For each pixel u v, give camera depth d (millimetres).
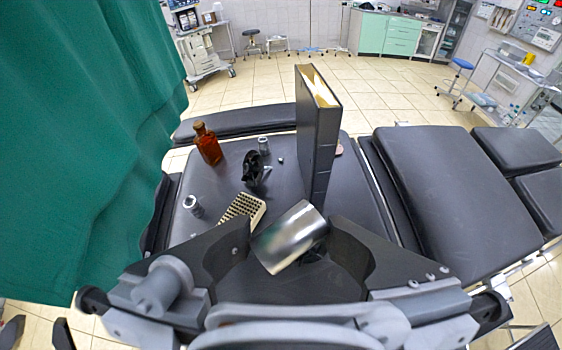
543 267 767
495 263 263
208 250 87
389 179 473
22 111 66
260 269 322
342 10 2529
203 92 2562
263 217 384
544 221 288
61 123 104
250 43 3052
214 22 2705
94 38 124
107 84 160
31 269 68
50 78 90
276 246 110
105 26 133
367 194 398
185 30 2242
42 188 87
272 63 3017
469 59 2537
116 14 146
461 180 394
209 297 60
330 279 302
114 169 163
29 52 69
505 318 568
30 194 78
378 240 91
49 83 90
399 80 2484
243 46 3287
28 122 71
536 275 755
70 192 110
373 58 3079
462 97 2230
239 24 2909
